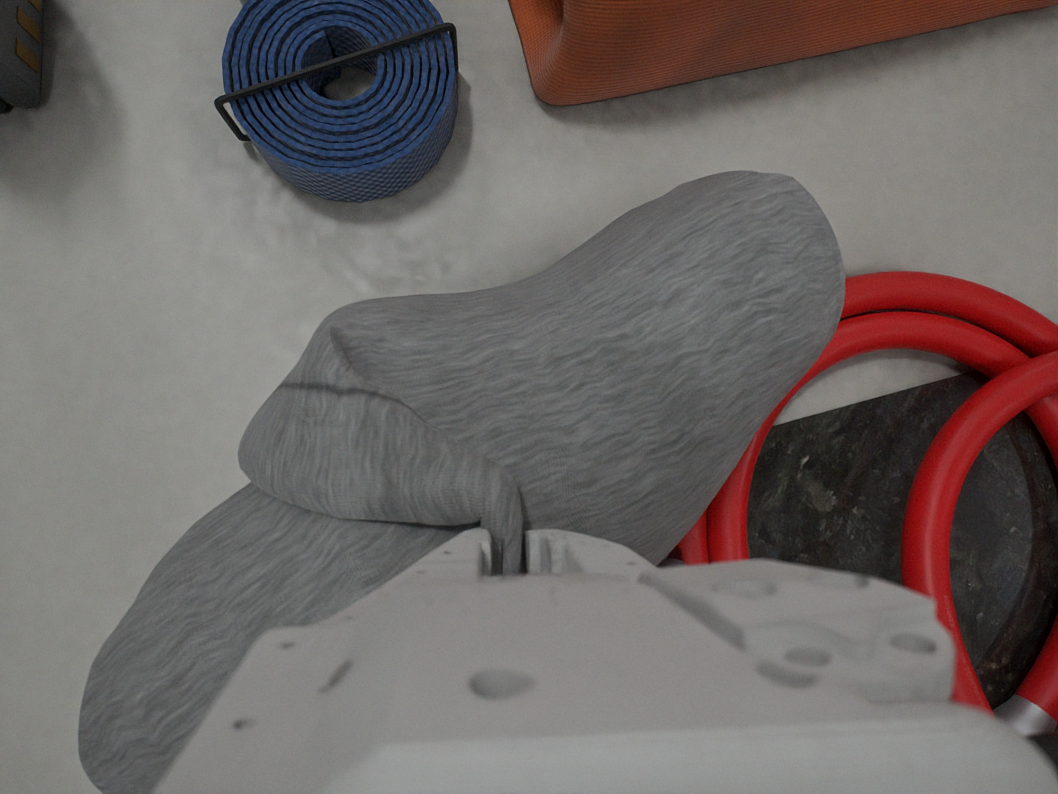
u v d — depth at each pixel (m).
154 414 0.244
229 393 0.247
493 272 0.261
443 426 0.148
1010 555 0.265
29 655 0.231
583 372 0.152
